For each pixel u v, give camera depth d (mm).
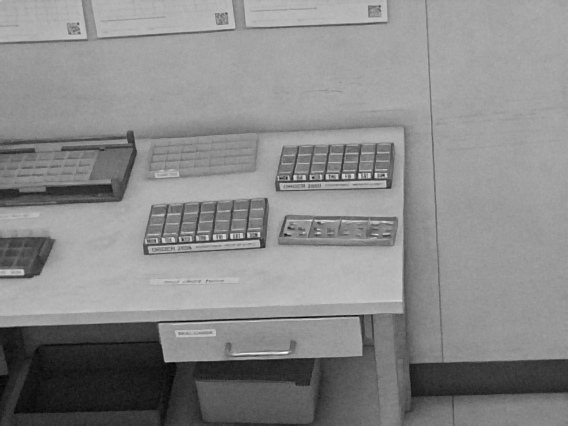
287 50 3102
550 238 3301
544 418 3450
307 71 3125
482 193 3252
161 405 3254
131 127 3229
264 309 2649
